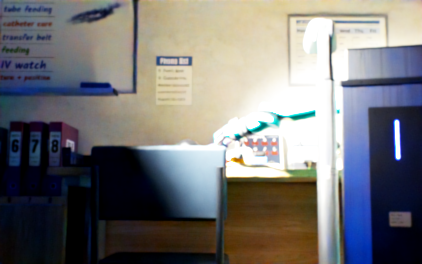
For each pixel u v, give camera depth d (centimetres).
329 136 146.7
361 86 133.6
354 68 136.0
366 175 130.8
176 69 248.8
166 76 248.4
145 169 164.7
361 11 251.5
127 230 223.9
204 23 251.6
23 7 252.0
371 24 250.4
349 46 249.3
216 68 248.9
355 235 129.8
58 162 213.7
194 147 164.5
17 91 238.8
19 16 251.4
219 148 164.0
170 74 248.5
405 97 130.7
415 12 251.2
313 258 221.7
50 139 214.8
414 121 129.3
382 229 128.2
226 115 246.2
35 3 252.1
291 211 224.1
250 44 250.2
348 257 129.6
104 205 165.2
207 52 249.9
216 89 247.8
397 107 130.7
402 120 130.0
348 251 129.7
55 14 251.4
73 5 251.8
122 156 165.1
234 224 223.7
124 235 223.6
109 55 248.8
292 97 246.9
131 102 247.4
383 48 134.8
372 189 129.8
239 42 250.3
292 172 170.3
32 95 246.8
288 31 250.0
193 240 223.1
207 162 163.9
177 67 248.9
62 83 247.4
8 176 213.3
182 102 246.9
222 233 161.1
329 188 145.0
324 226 144.2
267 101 246.8
